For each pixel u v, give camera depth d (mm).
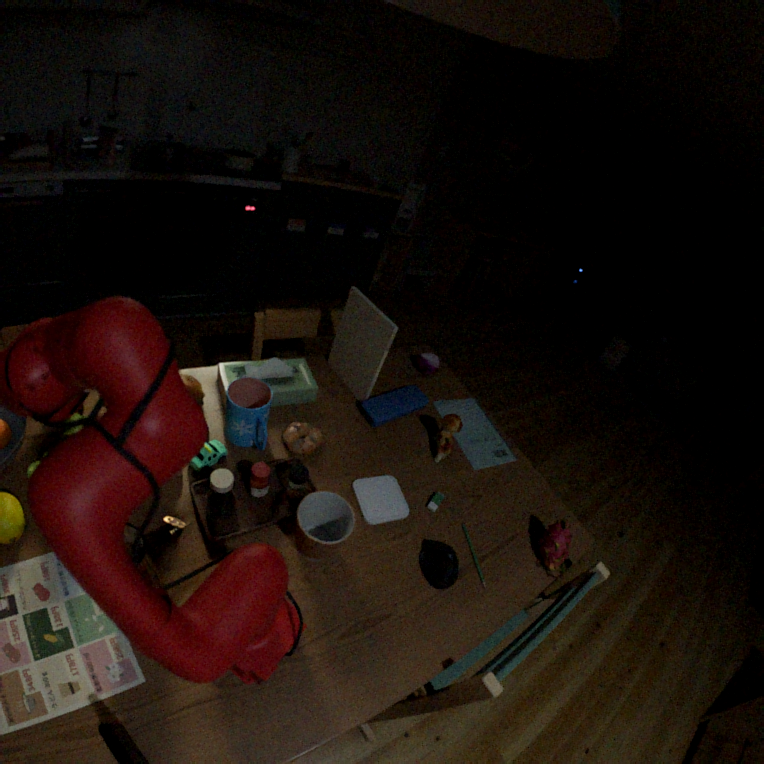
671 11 934
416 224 3325
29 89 1227
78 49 1247
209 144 2008
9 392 278
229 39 1637
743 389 4556
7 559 441
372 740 932
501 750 982
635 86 2052
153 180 1505
